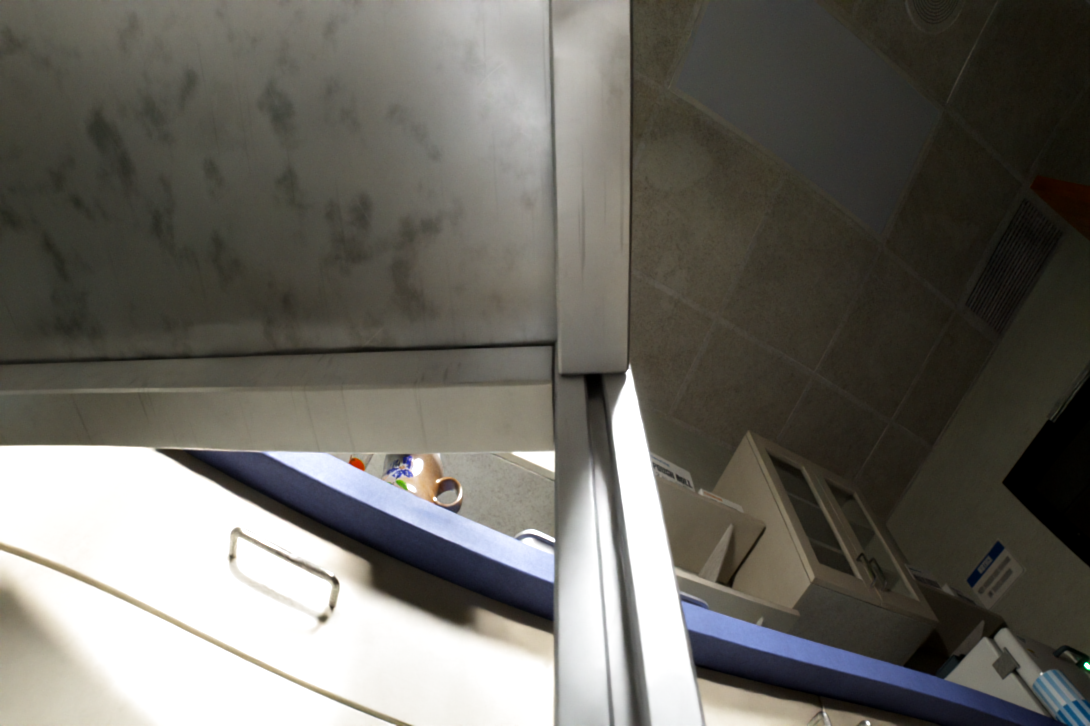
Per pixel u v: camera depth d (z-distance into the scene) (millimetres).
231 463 473
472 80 246
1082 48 1838
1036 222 2115
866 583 1448
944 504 2416
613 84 212
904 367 2404
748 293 2266
